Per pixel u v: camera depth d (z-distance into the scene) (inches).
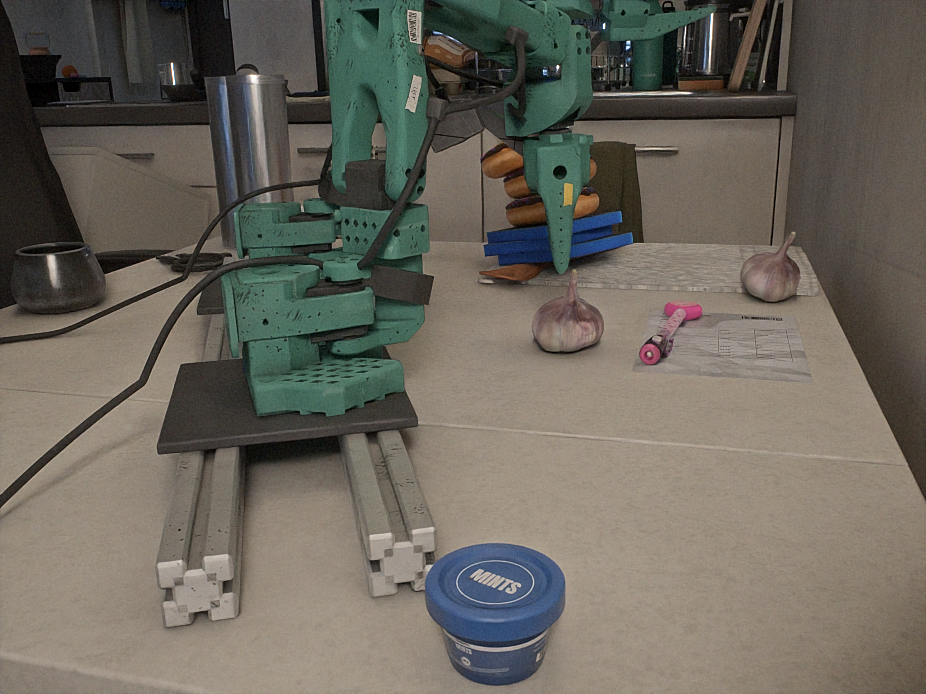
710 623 13.74
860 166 35.71
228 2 110.43
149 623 14.13
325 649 13.37
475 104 19.66
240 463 17.93
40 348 29.09
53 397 24.46
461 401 23.35
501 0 20.69
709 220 69.50
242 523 16.95
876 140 32.57
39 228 50.10
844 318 37.50
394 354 27.47
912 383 24.96
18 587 15.24
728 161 67.81
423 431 21.44
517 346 27.95
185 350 28.45
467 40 22.55
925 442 23.19
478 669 12.32
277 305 19.01
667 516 17.05
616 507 17.46
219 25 187.63
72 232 51.99
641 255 40.47
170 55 185.96
